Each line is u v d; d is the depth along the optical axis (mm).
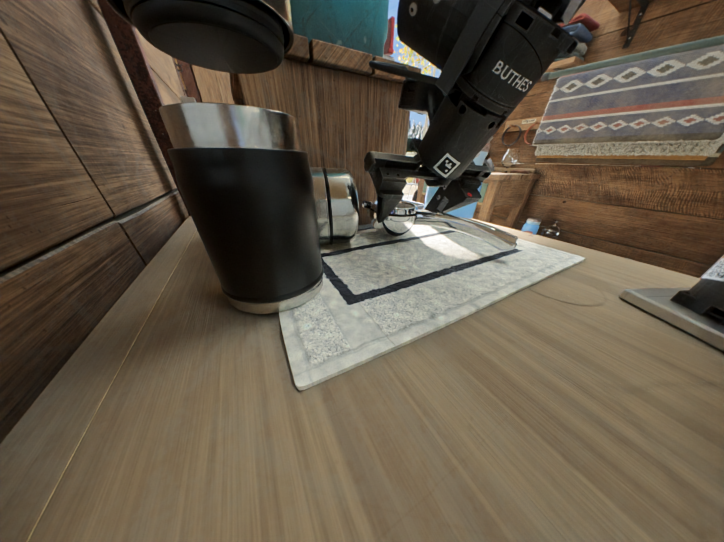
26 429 93
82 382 113
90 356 129
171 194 429
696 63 740
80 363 124
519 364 127
